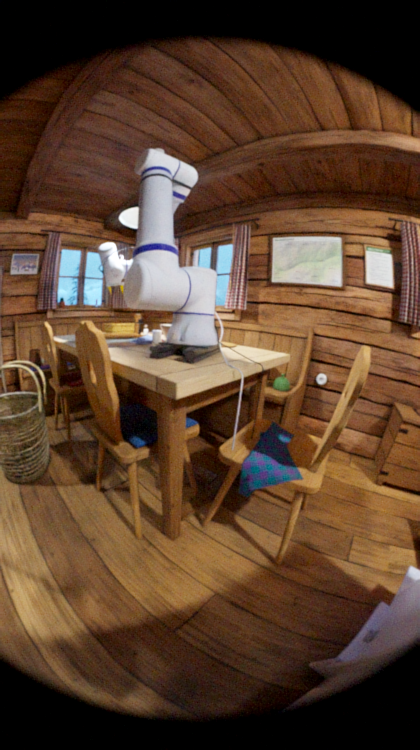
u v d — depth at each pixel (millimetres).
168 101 390
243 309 1720
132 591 472
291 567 584
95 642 221
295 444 771
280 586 503
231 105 417
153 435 752
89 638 228
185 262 2163
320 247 1265
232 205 1644
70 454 1222
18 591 279
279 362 957
